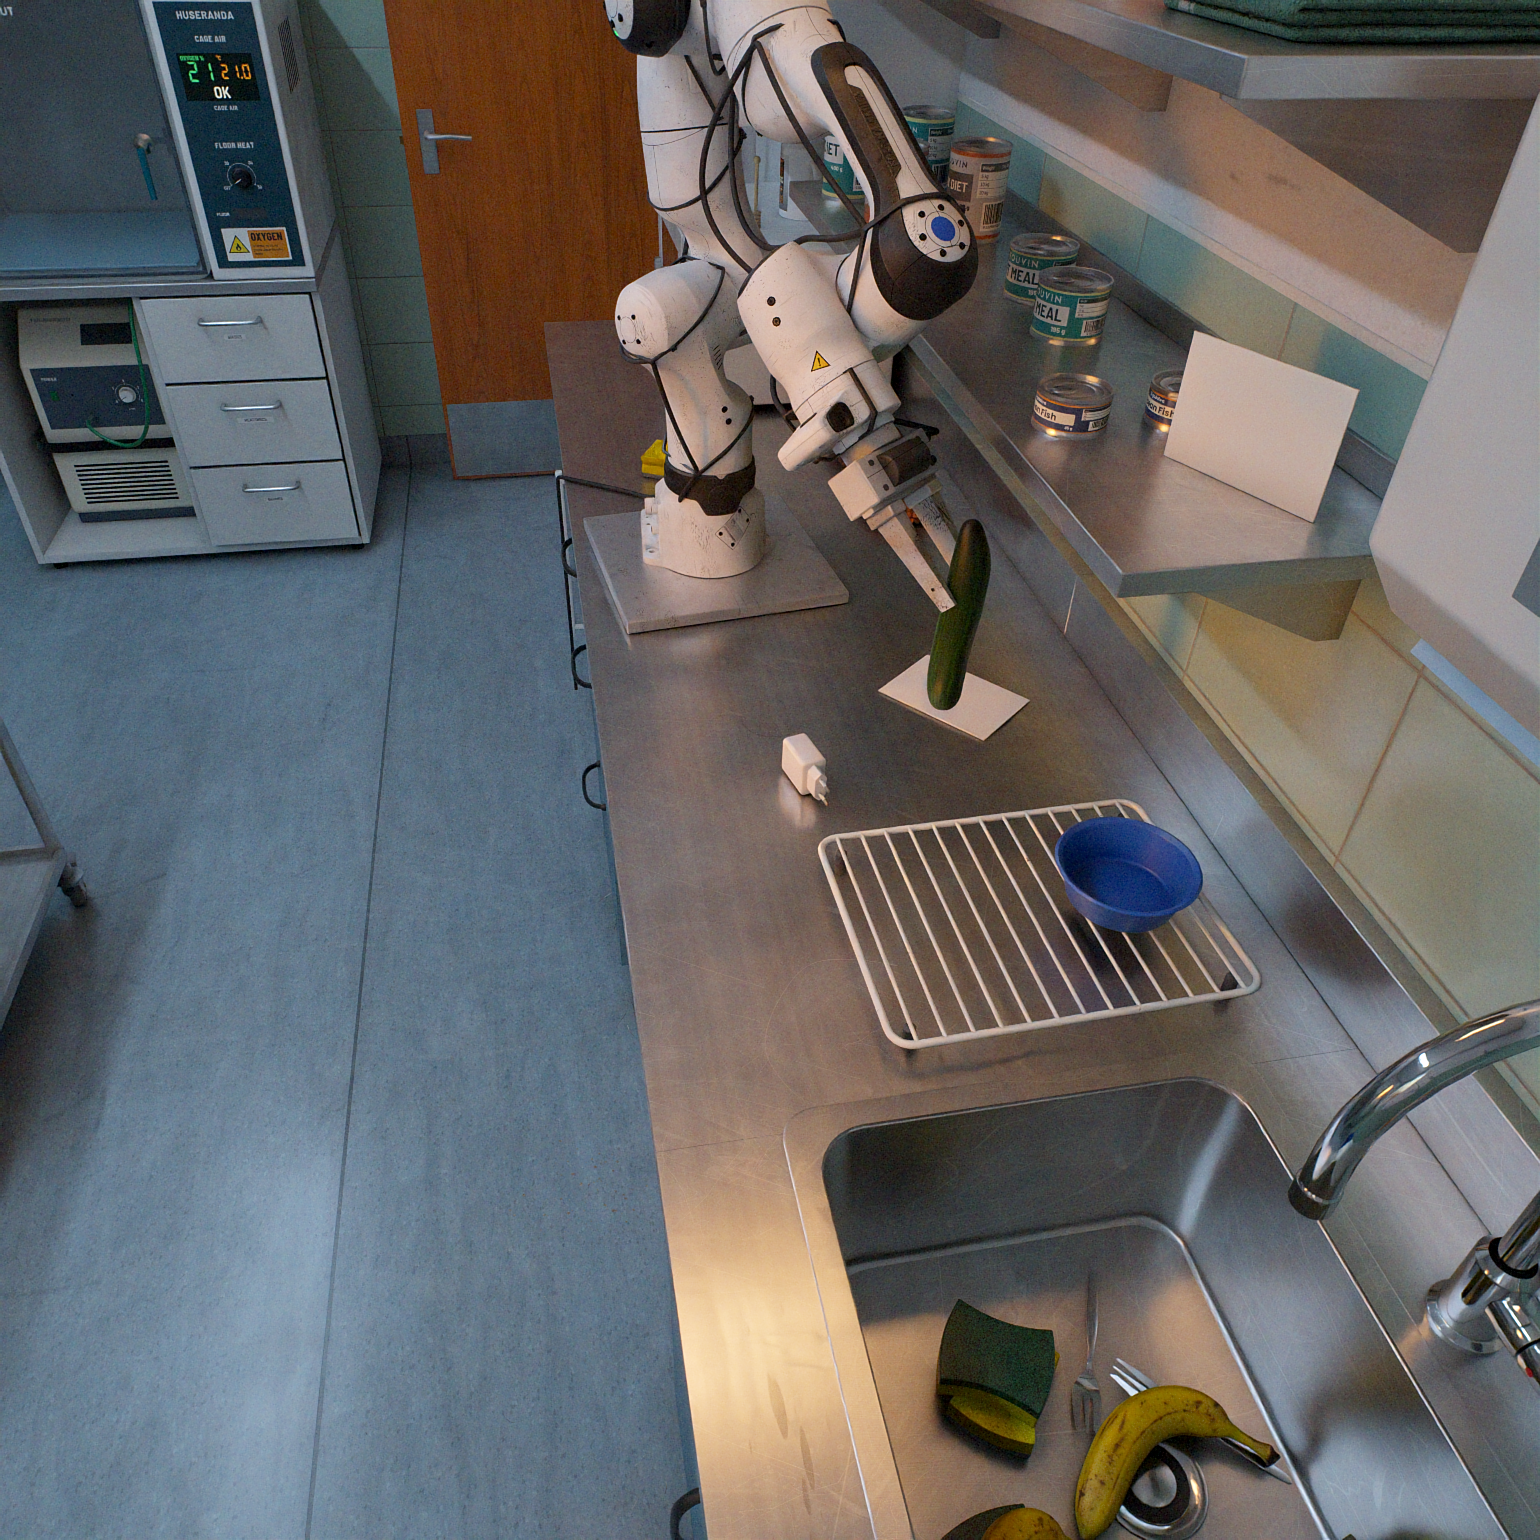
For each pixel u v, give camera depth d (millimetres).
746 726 1366
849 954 1095
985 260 1454
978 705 1406
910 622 1553
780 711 1391
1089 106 1382
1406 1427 815
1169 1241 1091
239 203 2870
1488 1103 880
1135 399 1110
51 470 3441
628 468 1898
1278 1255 948
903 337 1104
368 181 3442
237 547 3416
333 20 3190
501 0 3100
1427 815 948
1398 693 967
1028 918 1137
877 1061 1001
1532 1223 754
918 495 1128
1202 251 1182
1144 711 1342
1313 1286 906
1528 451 658
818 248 1940
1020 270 1306
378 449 3876
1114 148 1334
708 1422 773
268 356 3091
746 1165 921
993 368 1164
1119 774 1314
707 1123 950
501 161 3332
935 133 1615
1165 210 1242
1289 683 1110
